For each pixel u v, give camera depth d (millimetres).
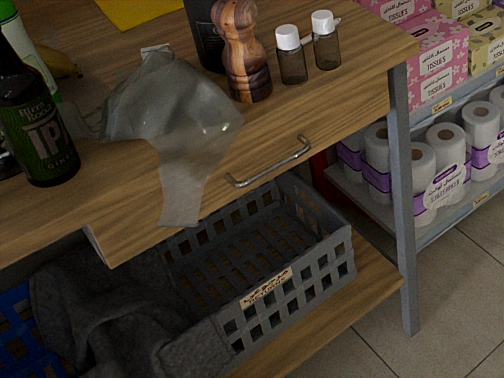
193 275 1410
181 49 1019
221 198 916
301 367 1480
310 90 931
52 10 1119
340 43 1034
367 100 1047
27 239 717
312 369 1476
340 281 1378
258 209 1529
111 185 775
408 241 1345
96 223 790
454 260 1727
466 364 1487
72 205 749
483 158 1697
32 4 1110
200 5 893
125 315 1132
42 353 1253
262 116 883
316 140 1002
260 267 1428
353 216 1854
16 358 1258
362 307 1352
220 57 943
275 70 972
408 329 1528
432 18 1424
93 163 806
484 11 1590
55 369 1234
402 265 1395
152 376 1105
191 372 1132
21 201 754
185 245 1485
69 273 1195
